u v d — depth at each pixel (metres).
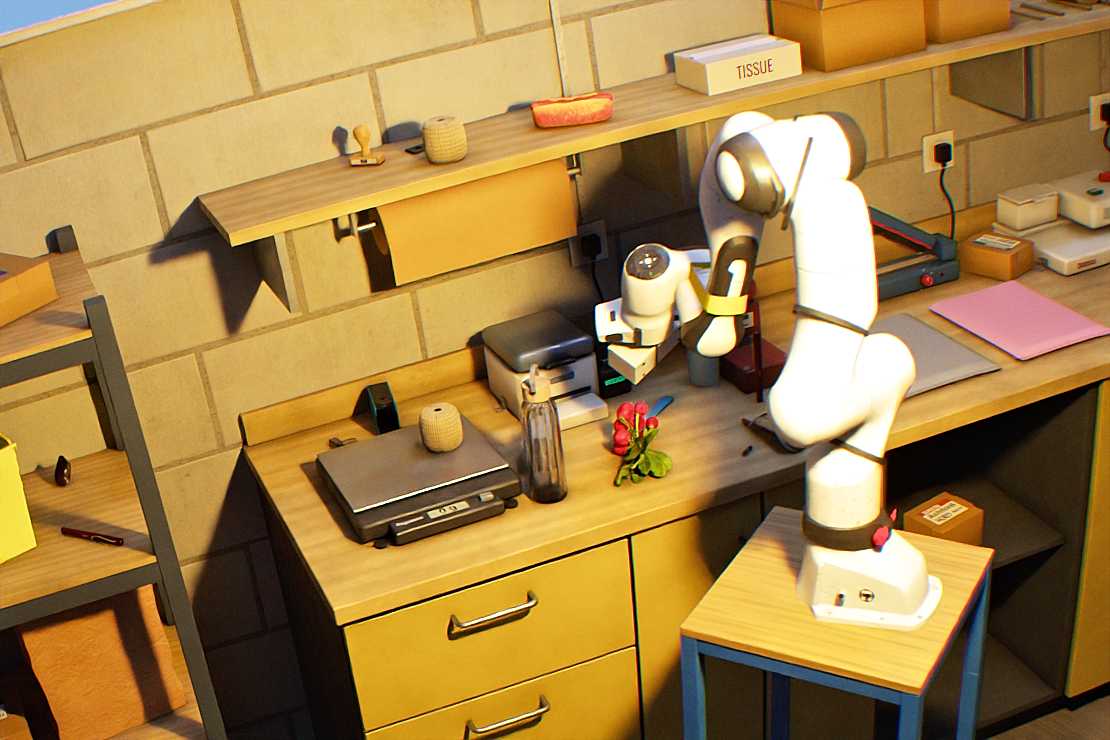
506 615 2.318
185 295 2.708
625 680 2.472
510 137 2.468
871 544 1.896
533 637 2.394
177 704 2.748
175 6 2.440
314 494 2.625
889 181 2.789
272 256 2.485
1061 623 2.637
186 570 2.999
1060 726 2.765
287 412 2.834
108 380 2.254
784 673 1.945
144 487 2.353
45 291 2.360
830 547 1.924
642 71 2.608
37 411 2.779
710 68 2.403
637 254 2.125
